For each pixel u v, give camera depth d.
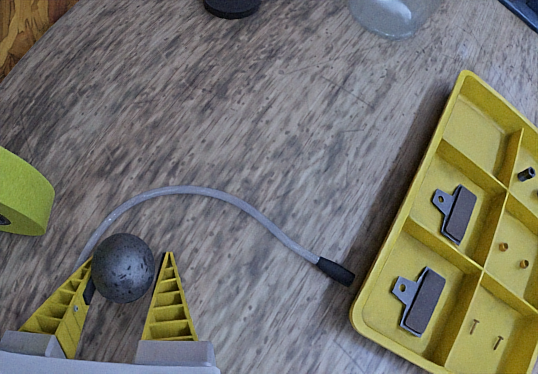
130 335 0.188
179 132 0.215
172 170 0.210
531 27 0.327
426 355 0.221
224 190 0.214
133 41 0.218
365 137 0.242
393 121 0.249
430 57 0.272
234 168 0.218
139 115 0.211
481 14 0.307
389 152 0.244
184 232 0.205
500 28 0.310
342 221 0.227
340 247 0.224
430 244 0.229
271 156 0.225
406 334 0.221
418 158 0.248
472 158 0.258
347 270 0.215
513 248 0.252
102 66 0.210
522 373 0.214
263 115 0.228
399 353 0.194
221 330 0.200
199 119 0.219
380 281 0.223
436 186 0.245
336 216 0.227
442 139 0.233
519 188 0.265
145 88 0.215
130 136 0.207
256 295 0.208
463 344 0.229
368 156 0.239
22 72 0.195
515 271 0.249
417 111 0.256
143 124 0.210
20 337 0.112
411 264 0.230
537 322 0.227
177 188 0.208
